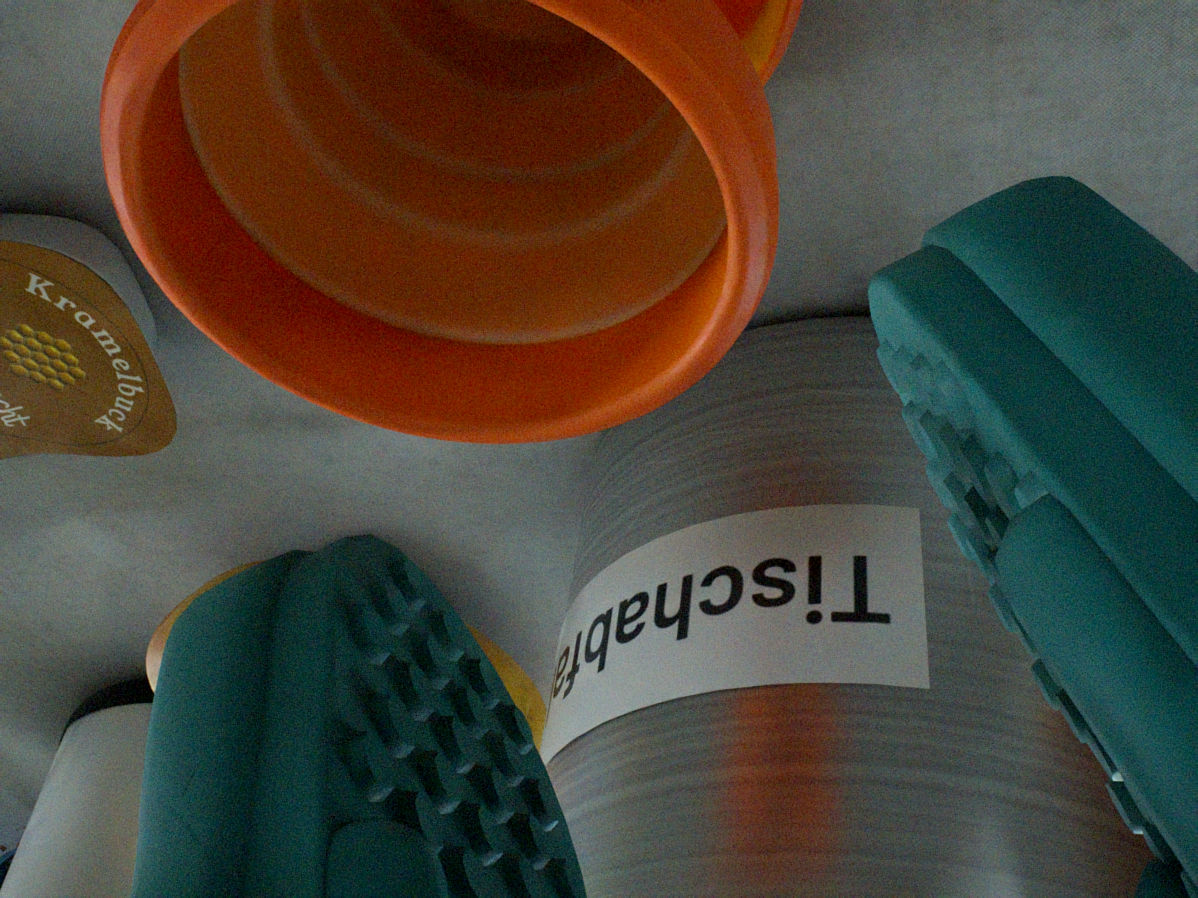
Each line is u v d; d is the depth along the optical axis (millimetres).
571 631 255
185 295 165
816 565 220
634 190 188
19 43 236
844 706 202
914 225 243
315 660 56
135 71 139
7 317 260
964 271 57
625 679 226
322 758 51
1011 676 207
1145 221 236
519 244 195
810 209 243
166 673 61
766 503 232
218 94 170
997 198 60
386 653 61
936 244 62
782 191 241
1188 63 211
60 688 435
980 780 194
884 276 61
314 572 62
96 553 367
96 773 392
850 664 206
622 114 199
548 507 324
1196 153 224
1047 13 207
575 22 129
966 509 64
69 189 261
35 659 421
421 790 59
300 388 177
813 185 239
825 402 244
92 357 267
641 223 186
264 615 60
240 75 172
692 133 176
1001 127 225
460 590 357
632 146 194
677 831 198
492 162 204
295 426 310
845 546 221
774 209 147
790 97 225
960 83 219
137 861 52
